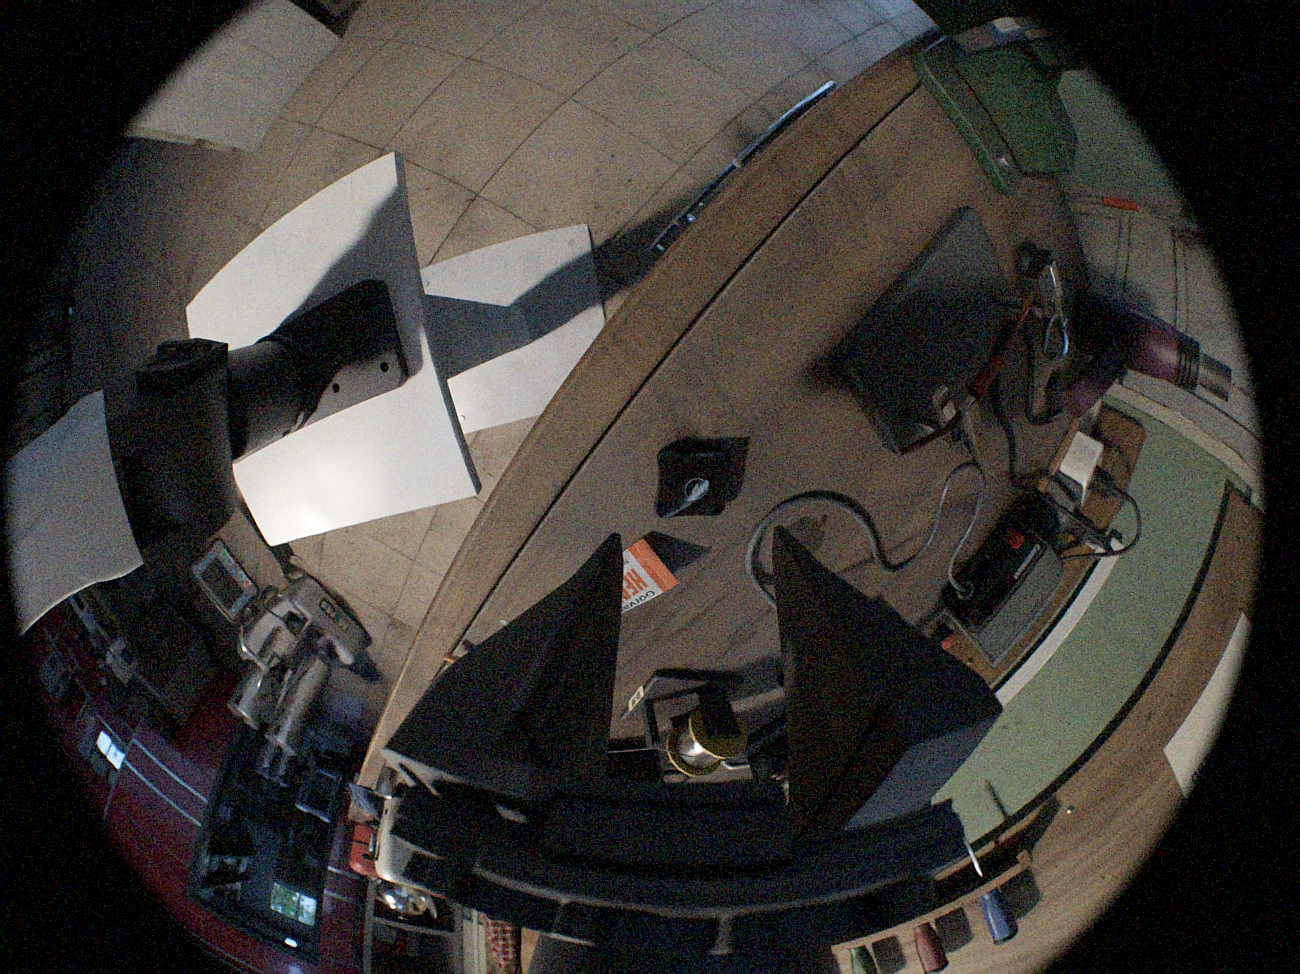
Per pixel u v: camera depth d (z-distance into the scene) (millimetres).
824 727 57
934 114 80
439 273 769
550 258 804
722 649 262
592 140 652
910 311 138
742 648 266
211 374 72
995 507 248
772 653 278
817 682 64
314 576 1175
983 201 110
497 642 64
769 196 122
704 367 160
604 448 173
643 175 723
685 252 134
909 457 201
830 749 53
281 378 131
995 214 114
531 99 552
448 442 202
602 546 102
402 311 161
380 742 308
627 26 417
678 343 155
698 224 128
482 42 386
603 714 85
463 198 685
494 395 961
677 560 212
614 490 185
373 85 376
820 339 158
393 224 134
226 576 721
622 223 790
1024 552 217
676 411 169
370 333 154
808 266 140
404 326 165
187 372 58
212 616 1213
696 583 223
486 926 494
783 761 337
